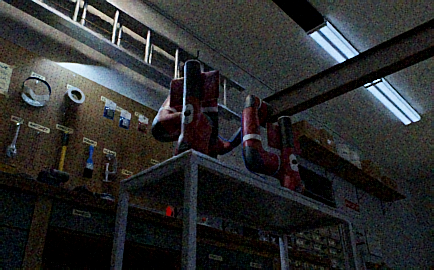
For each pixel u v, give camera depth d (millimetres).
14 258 1458
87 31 2670
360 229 5226
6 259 1437
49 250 1975
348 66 3733
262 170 2199
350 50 4001
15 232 1490
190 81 1826
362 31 3874
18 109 2254
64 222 1643
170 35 3610
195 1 3530
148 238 1927
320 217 2090
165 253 2045
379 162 6629
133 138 2808
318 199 4189
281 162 2243
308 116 5209
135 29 3177
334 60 4274
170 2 3541
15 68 2324
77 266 2201
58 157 2336
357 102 5028
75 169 2392
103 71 2882
